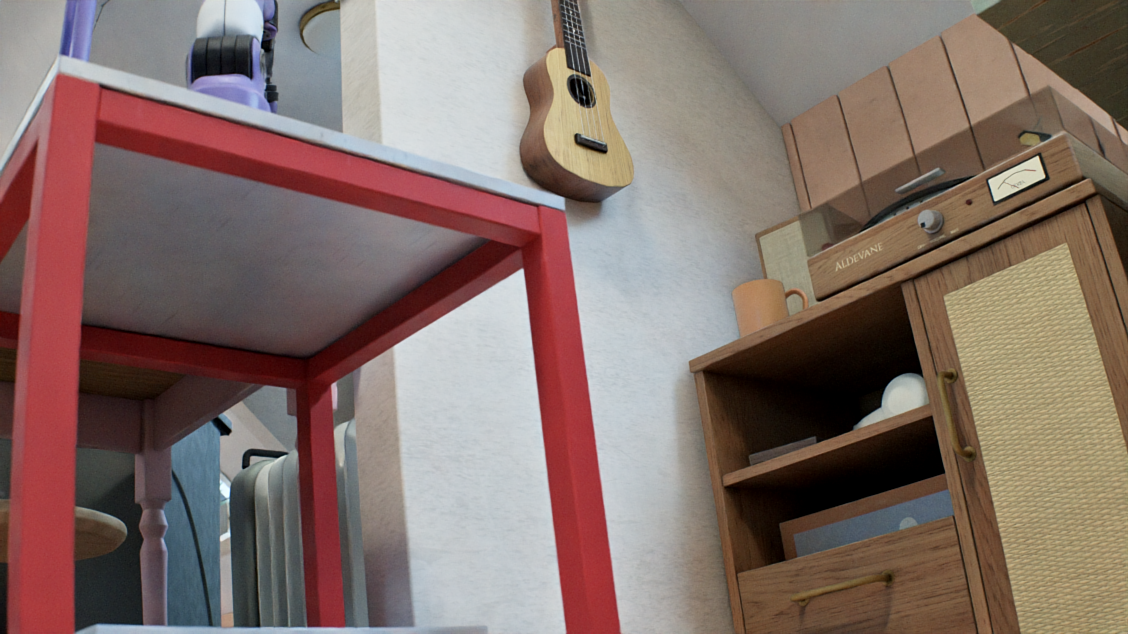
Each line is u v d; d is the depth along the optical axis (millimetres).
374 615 1271
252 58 1060
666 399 1630
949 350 1320
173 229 933
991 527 1233
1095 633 1106
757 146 2081
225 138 776
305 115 3567
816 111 2098
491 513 1336
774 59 2083
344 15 1610
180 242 957
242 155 781
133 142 740
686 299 1753
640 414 1580
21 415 613
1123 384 1136
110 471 1802
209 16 1086
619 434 1536
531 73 1667
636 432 1561
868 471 1614
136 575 1745
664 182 1833
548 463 904
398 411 1303
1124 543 1101
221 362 1192
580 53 1699
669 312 1711
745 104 2113
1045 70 1721
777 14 2024
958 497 1275
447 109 1551
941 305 1340
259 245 983
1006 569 1208
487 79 1633
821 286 1509
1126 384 1133
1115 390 1142
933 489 1409
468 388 1387
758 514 1605
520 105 1661
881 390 1866
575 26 1719
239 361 1208
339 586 1183
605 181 1623
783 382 1756
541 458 1424
